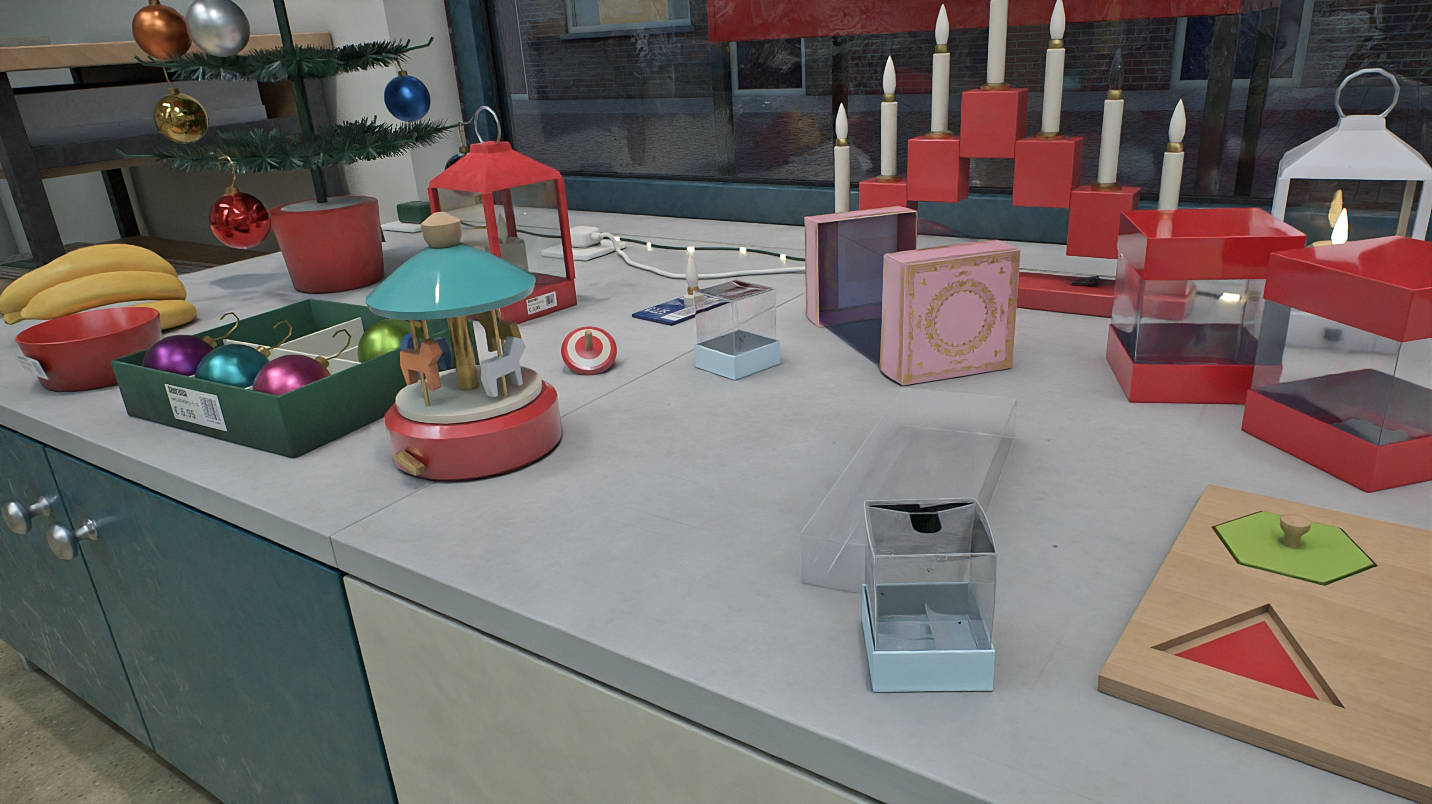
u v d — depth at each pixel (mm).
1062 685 414
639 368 837
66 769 1054
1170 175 835
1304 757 362
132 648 883
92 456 768
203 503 675
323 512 613
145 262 1052
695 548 542
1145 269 660
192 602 754
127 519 772
